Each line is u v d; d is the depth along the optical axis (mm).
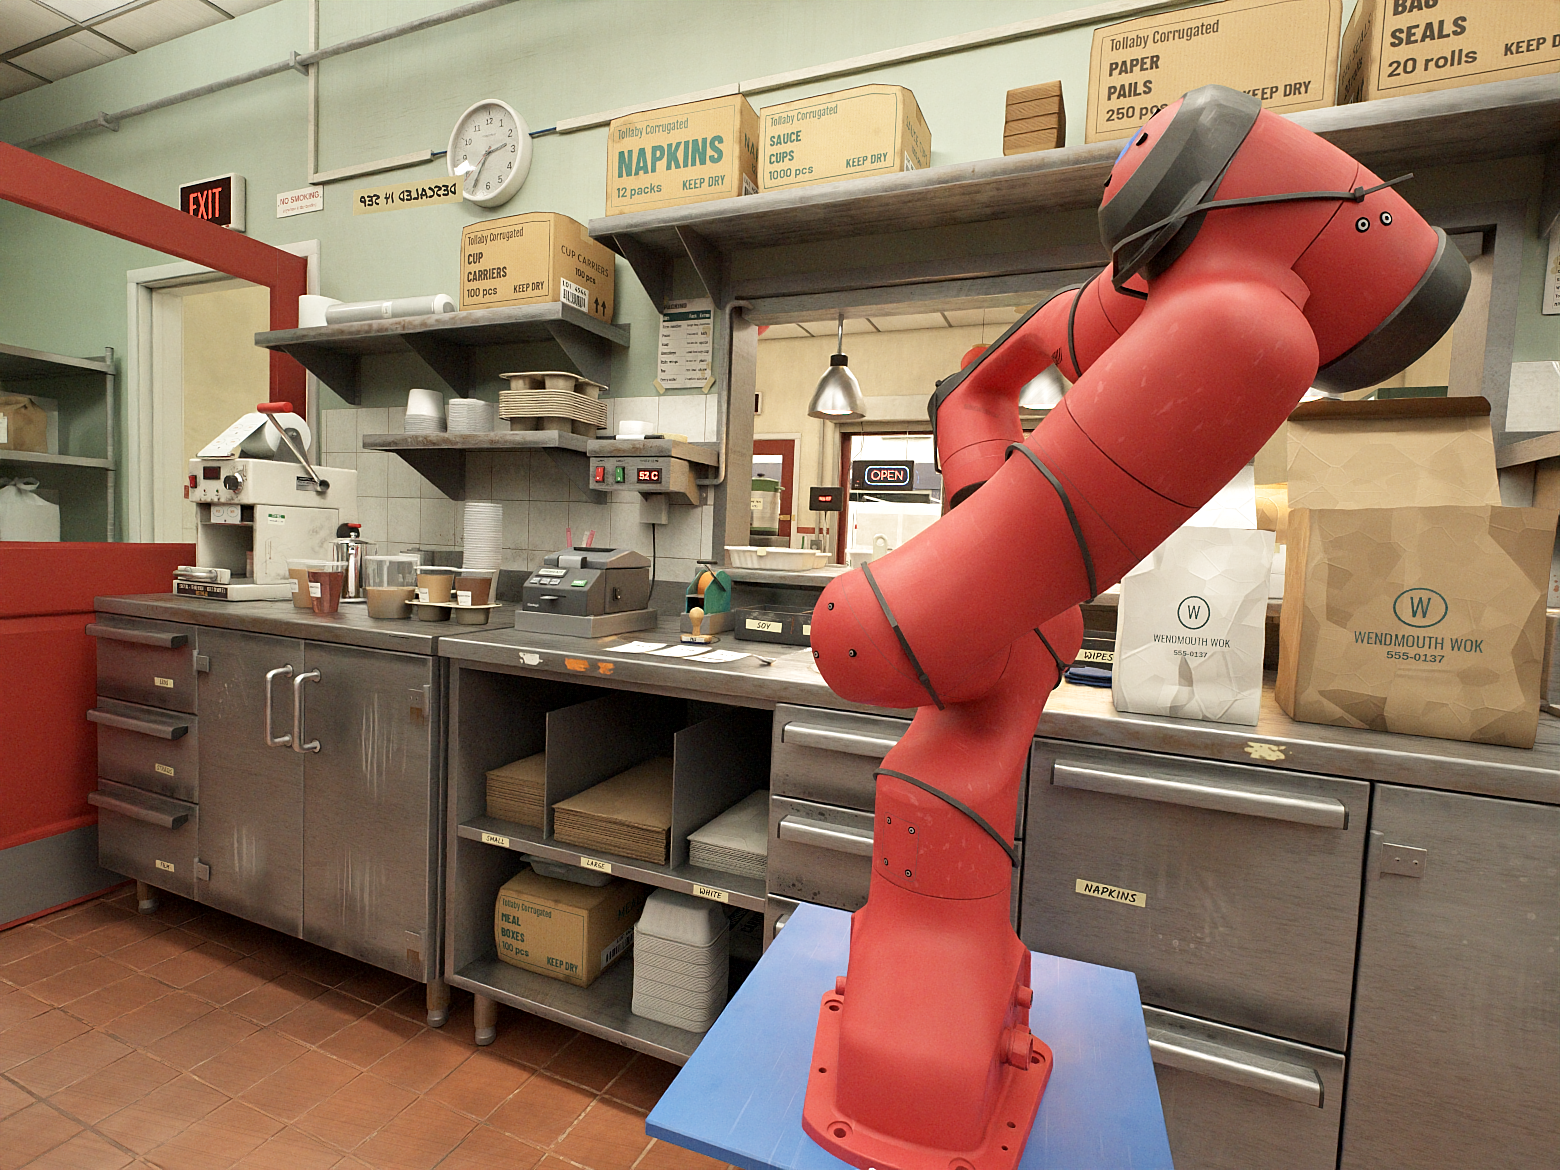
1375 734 1005
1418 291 416
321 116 2591
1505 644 961
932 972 531
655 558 2123
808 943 743
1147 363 416
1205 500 446
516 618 1667
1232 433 408
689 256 2054
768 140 1680
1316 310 431
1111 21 1638
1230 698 1028
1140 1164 491
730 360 2021
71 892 2110
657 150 1779
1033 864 1094
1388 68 1250
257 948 1958
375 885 1627
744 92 1967
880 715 1184
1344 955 952
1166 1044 1007
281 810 1738
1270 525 1626
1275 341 386
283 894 1746
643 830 1429
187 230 2283
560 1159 1341
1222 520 1128
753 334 2129
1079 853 1068
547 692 1810
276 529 2070
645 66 2091
